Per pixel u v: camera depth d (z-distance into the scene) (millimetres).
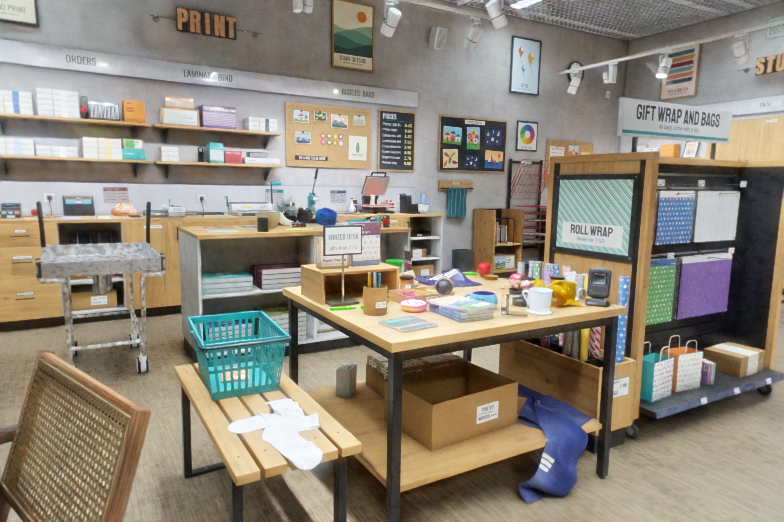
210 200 5668
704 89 7651
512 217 7522
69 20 4891
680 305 3142
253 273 3904
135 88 5211
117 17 5070
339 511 1733
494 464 2421
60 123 4947
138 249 4055
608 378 2254
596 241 2770
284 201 5572
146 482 2247
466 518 2030
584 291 2369
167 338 4282
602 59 8381
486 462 1982
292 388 2077
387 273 2395
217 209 5715
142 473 2315
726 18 7371
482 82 7282
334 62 6173
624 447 2608
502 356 3008
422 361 2580
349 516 2030
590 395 2505
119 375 3464
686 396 2814
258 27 5715
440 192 7160
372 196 6203
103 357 3811
